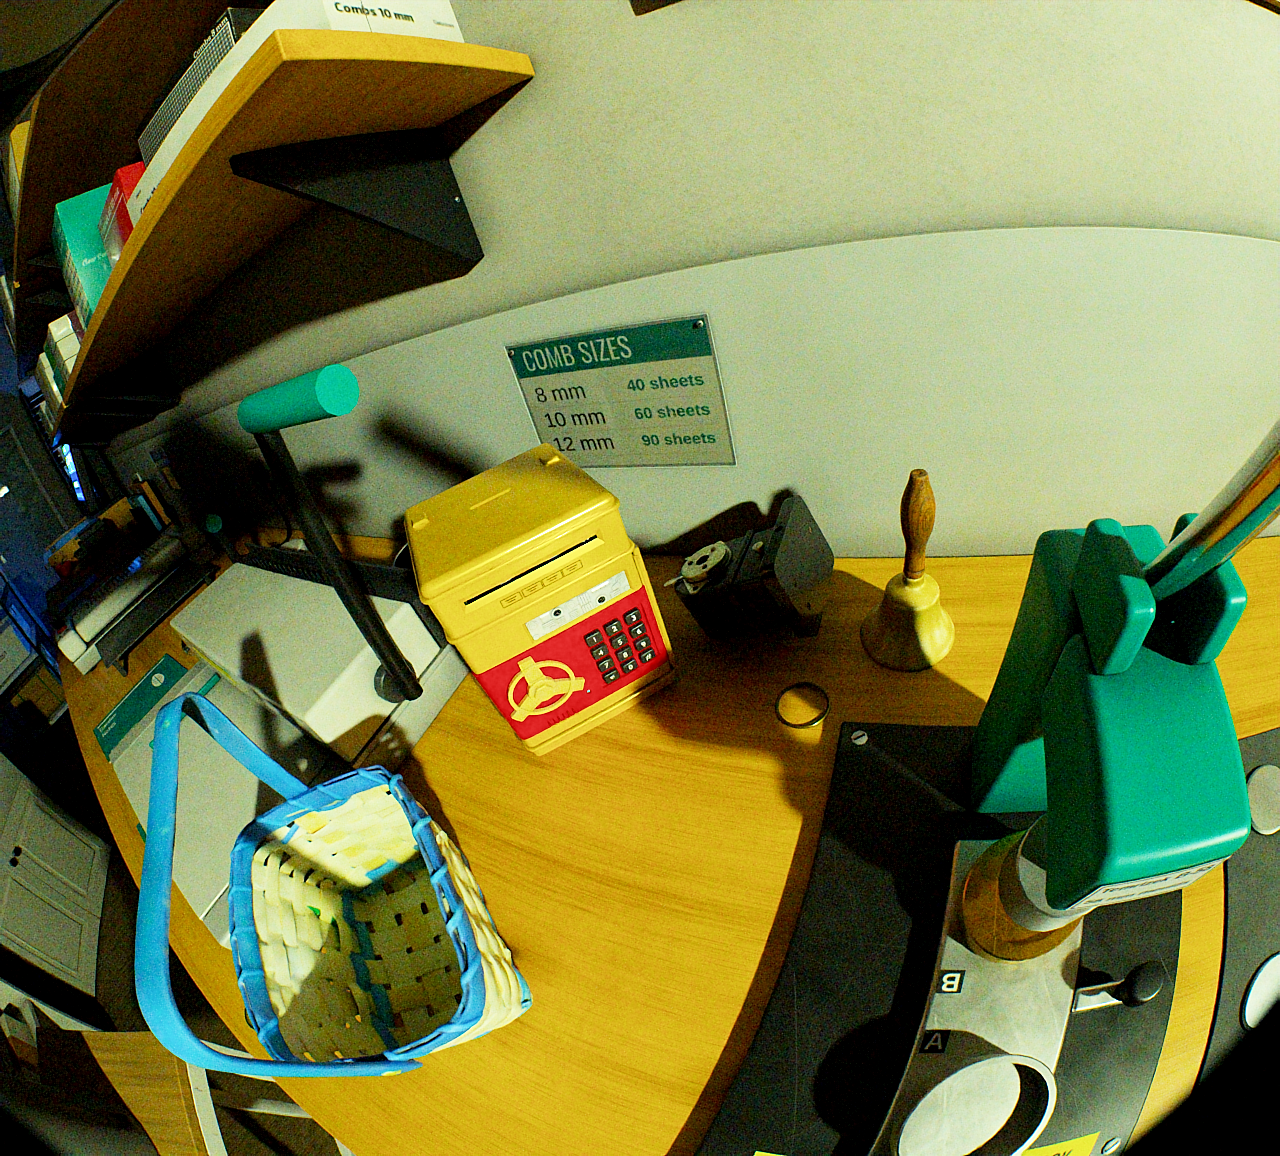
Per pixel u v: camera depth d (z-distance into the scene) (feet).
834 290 1.145
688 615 1.581
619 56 1.054
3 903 1.575
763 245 1.207
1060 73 0.605
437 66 0.864
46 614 11.288
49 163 1.353
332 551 1.125
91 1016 1.465
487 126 1.300
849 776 0.920
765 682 1.267
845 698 1.132
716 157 1.125
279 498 3.120
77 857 3.153
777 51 0.905
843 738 1.006
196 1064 0.177
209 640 1.568
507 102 1.235
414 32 0.858
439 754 1.361
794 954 0.630
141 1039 0.539
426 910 0.920
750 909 0.769
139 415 3.563
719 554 1.396
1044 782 0.584
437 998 0.700
